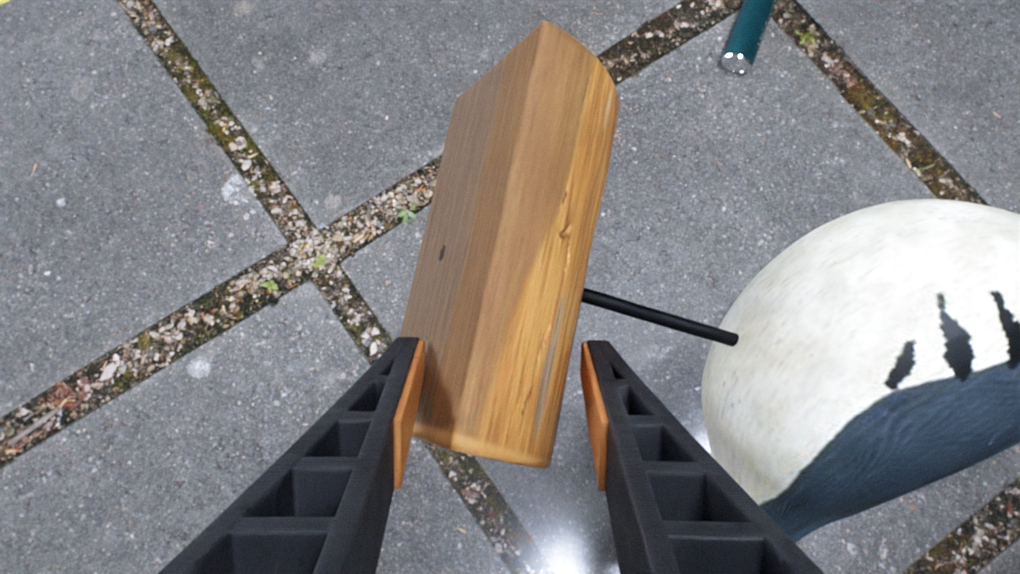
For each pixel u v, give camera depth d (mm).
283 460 118
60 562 365
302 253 408
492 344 148
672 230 417
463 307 158
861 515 381
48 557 365
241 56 438
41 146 419
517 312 151
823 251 200
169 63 435
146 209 412
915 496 384
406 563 368
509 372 149
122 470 376
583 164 164
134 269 403
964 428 188
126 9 443
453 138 201
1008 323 184
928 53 451
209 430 382
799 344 191
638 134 432
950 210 200
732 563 103
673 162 428
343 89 434
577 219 163
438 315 172
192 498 374
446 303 169
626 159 428
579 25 450
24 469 375
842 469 191
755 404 196
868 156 432
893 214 201
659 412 136
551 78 159
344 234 411
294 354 393
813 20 455
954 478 387
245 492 109
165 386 387
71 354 390
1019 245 193
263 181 418
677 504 118
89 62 433
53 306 397
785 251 212
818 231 210
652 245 415
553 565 370
